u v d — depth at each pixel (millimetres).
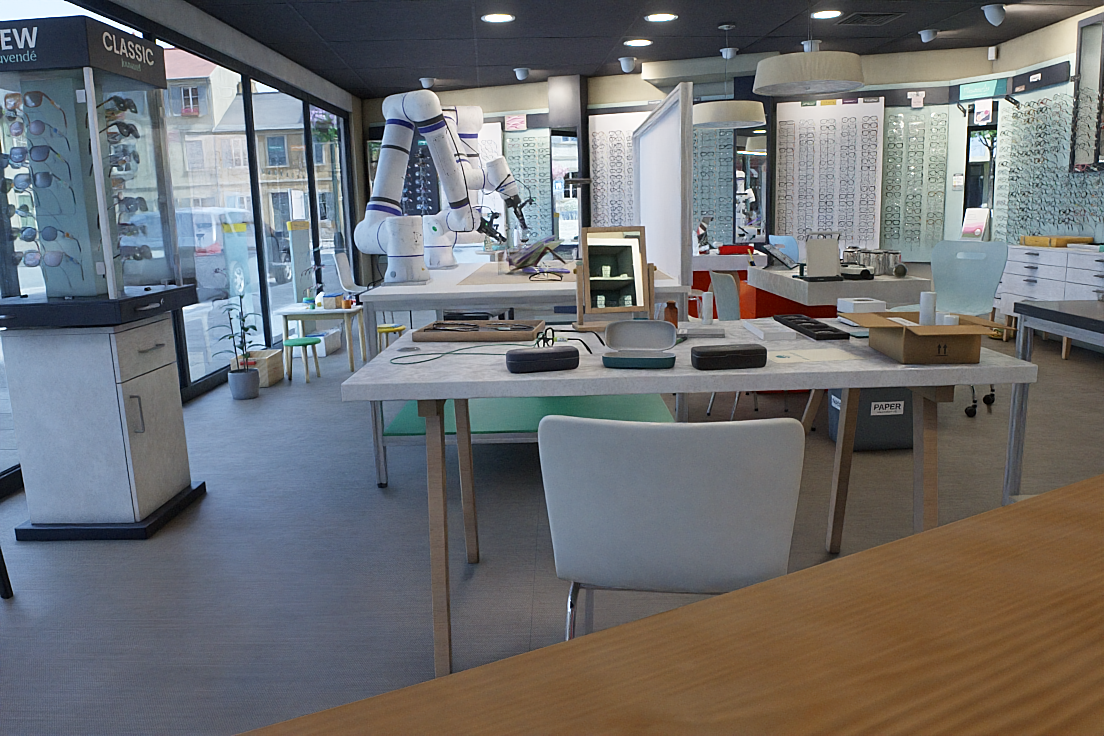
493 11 5489
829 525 2508
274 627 2151
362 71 7585
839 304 2346
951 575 236
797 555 2512
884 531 2670
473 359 1921
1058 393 4488
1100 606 213
